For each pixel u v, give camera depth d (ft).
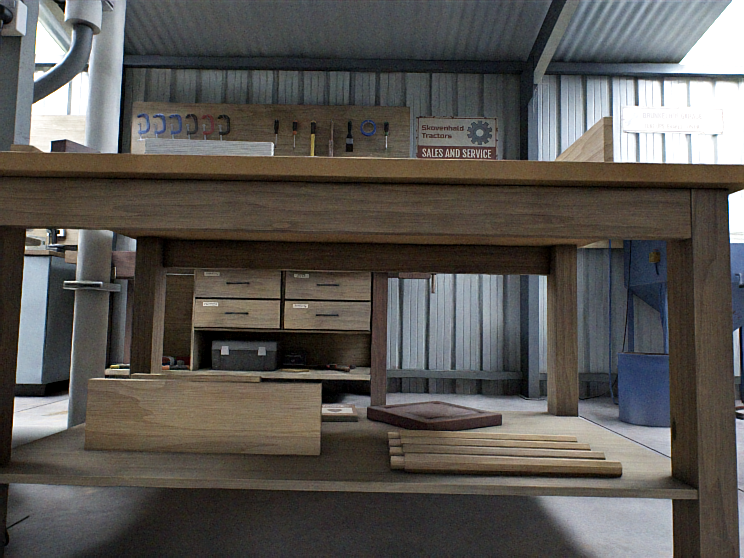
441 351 12.509
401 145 12.553
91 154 3.175
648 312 12.541
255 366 10.623
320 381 12.555
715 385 3.159
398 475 3.291
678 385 3.344
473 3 11.172
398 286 12.692
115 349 12.570
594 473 3.336
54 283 11.000
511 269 5.826
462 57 12.811
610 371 11.735
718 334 3.181
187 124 12.442
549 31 10.829
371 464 3.531
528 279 11.969
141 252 5.697
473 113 12.935
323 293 10.391
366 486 3.146
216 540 4.000
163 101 13.023
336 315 10.242
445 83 13.002
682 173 3.140
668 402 8.874
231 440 3.749
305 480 3.156
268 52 12.842
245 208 3.268
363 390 12.455
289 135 12.592
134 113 12.660
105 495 4.950
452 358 12.580
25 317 10.729
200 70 13.156
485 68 12.780
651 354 9.763
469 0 11.154
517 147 12.863
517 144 12.869
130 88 13.047
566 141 12.865
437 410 5.101
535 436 4.094
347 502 4.892
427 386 12.502
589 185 3.249
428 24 11.839
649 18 11.528
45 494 4.945
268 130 12.605
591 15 11.457
